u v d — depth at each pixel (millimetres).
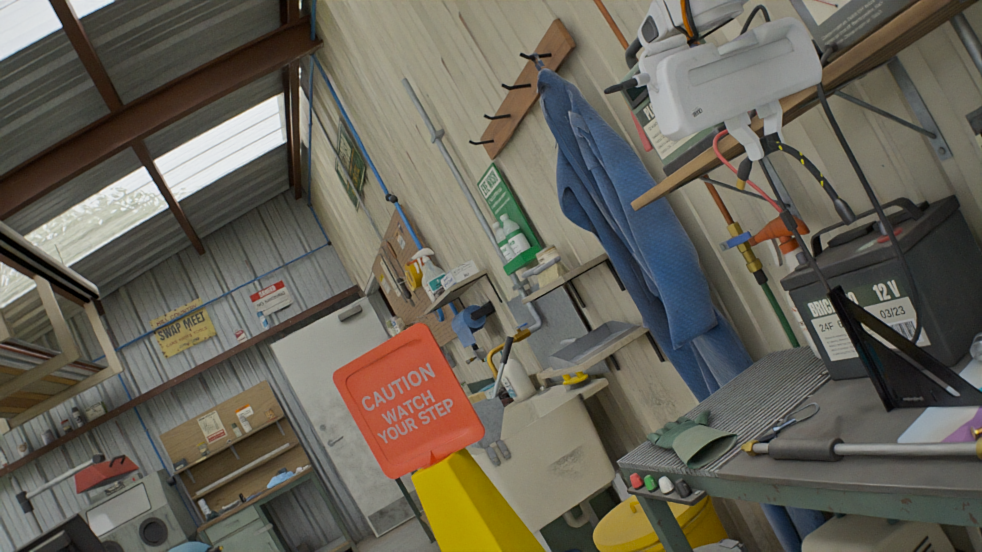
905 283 849
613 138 1650
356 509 6323
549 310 2646
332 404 6079
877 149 1088
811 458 824
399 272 4464
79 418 5627
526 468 2293
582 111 1674
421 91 2830
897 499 662
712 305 1586
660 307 1804
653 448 1299
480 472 1332
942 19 745
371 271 5582
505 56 2079
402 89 3000
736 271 1595
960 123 923
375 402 1349
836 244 1070
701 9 586
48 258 3627
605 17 1485
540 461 2312
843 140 773
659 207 1601
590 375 2588
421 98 2869
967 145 924
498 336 3471
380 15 2833
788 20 622
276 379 6380
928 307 831
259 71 3565
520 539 1298
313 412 6024
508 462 2278
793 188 1311
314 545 6140
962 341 837
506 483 2265
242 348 6136
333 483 6320
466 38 2247
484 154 2572
